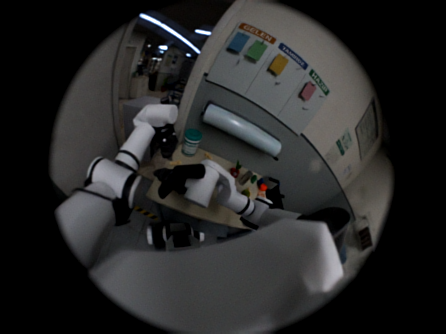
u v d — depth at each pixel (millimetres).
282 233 75
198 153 745
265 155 768
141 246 645
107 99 413
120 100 2023
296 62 275
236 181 724
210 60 369
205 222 946
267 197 938
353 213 590
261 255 50
